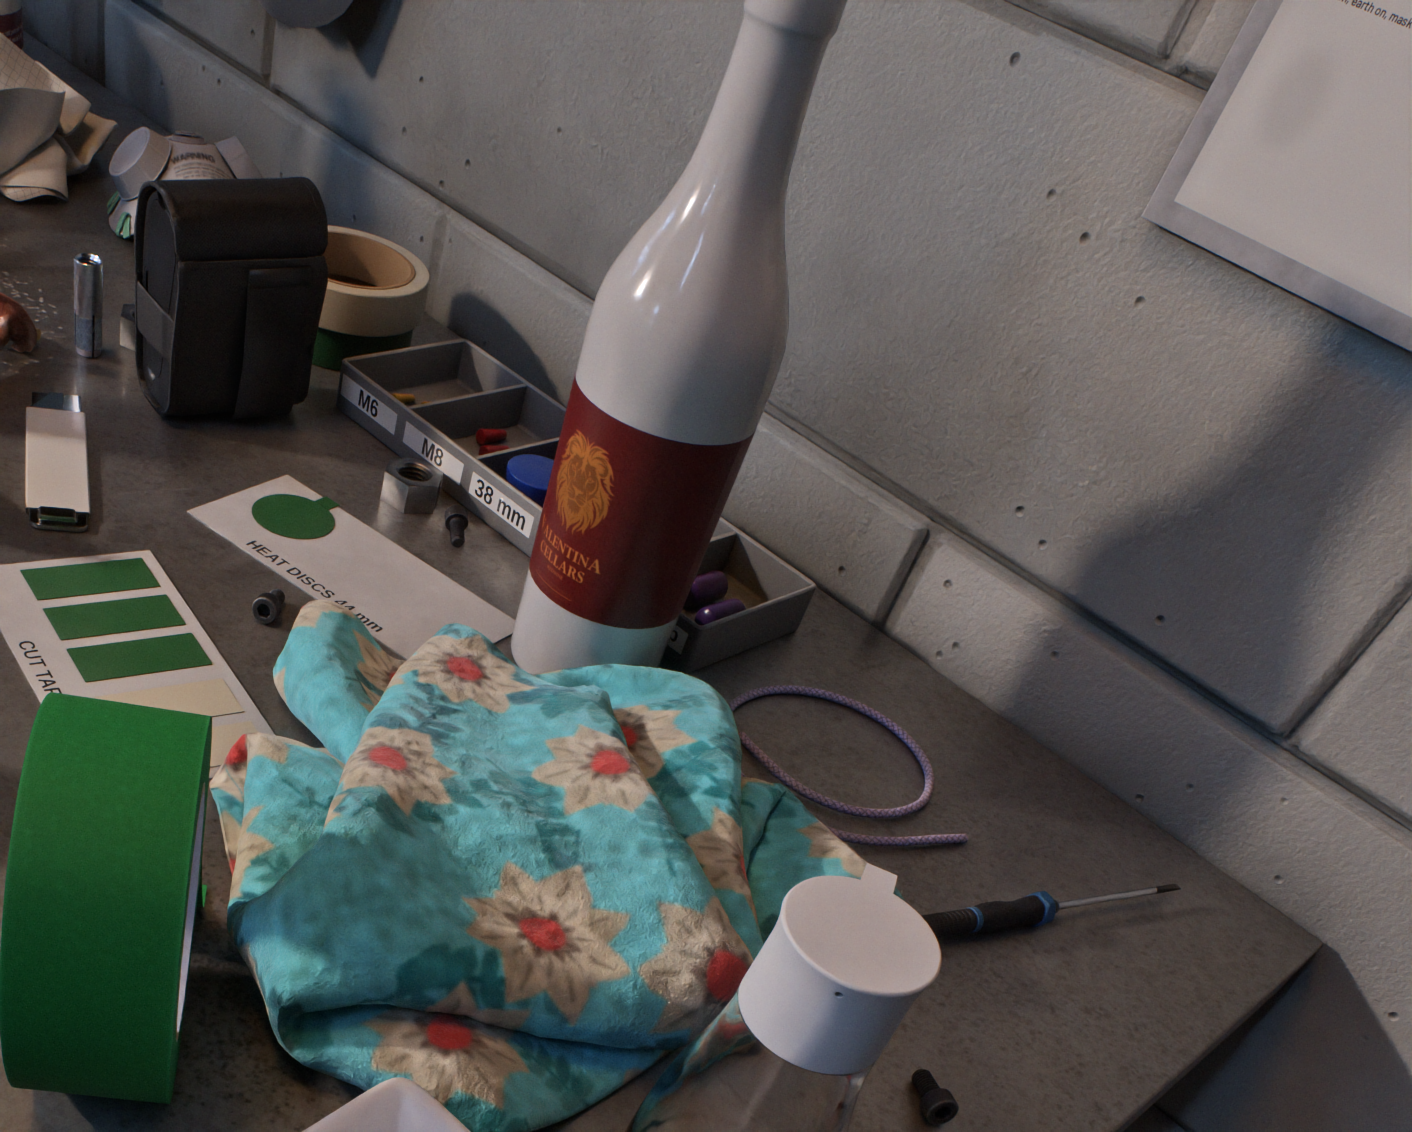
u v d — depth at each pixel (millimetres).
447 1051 468
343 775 512
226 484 727
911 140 652
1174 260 593
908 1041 556
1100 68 584
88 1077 404
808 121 684
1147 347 615
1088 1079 563
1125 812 697
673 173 750
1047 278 633
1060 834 673
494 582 717
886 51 644
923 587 742
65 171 909
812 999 369
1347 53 517
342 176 932
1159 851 680
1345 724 618
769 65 478
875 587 763
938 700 730
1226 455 609
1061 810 686
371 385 775
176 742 390
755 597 755
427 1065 464
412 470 751
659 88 736
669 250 520
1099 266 615
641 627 627
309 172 953
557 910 497
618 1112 501
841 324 715
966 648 739
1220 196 564
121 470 715
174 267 687
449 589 702
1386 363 554
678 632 684
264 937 468
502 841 505
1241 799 666
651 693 628
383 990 458
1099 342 628
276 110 951
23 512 672
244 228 684
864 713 705
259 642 642
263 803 532
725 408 548
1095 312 624
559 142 795
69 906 369
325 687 579
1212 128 557
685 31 712
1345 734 620
